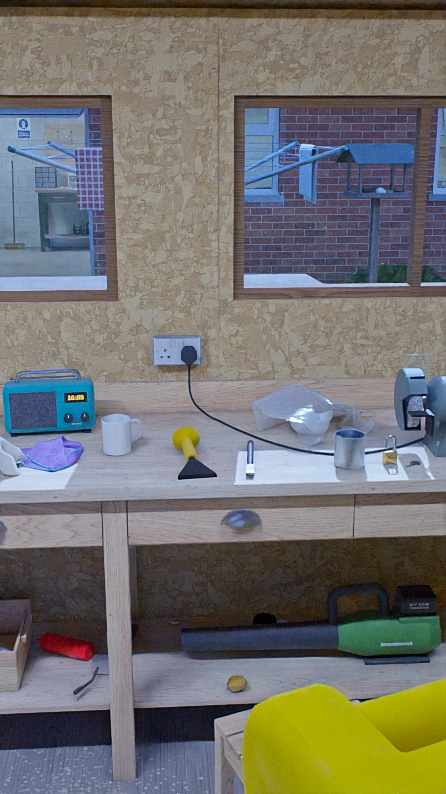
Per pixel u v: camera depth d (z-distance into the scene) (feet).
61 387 8.427
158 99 8.429
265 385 9.222
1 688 8.415
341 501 7.602
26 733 8.901
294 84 8.473
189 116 8.491
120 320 9.002
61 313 8.942
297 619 9.672
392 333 9.231
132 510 7.497
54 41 8.226
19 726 9.005
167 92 8.417
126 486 7.347
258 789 2.518
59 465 7.713
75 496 7.322
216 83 8.424
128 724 8.085
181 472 7.557
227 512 7.560
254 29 8.312
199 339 8.977
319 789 2.188
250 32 8.317
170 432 8.648
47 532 7.502
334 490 7.461
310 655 9.012
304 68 8.439
